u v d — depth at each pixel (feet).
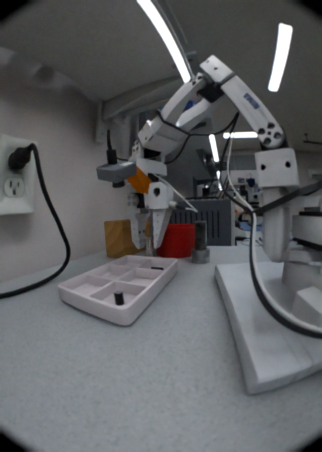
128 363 0.220
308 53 1.462
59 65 0.508
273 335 0.196
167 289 0.538
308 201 0.300
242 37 2.188
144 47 0.535
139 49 0.548
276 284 0.379
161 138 0.690
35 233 0.731
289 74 3.143
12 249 0.586
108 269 0.664
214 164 2.401
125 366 0.212
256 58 3.012
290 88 3.980
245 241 2.068
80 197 1.064
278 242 0.343
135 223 0.857
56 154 0.832
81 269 0.747
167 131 0.665
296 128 7.338
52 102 0.698
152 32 0.417
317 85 2.837
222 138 11.141
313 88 3.178
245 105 0.340
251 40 2.194
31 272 0.685
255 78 4.191
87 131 1.060
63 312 0.363
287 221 0.343
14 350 0.166
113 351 0.248
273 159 0.318
